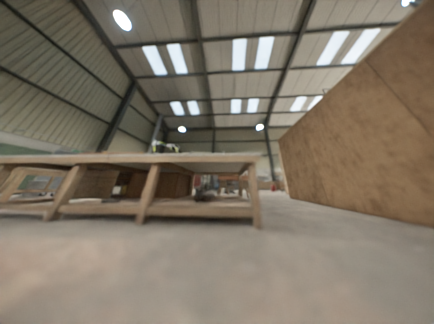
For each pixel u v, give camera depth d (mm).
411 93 964
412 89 959
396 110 1051
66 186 1042
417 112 934
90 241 616
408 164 983
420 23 917
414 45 947
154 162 1052
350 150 1451
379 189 1174
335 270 424
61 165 1593
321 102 1898
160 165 1139
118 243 605
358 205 1366
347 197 1492
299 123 2492
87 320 261
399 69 1031
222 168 1773
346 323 260
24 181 3290
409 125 976
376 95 1192
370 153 1247
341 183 1571
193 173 2196
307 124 2239
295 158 2651
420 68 918
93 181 1560
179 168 1576
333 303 304
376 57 1190
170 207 950
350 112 1448
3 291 313
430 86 873
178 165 1540
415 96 944
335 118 1652
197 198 1157
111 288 342
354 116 1402
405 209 1002
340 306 294
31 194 2996
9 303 295
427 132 888
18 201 1269
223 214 883
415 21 941
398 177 1042
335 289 346
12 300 305
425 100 896
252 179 959
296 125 2603
